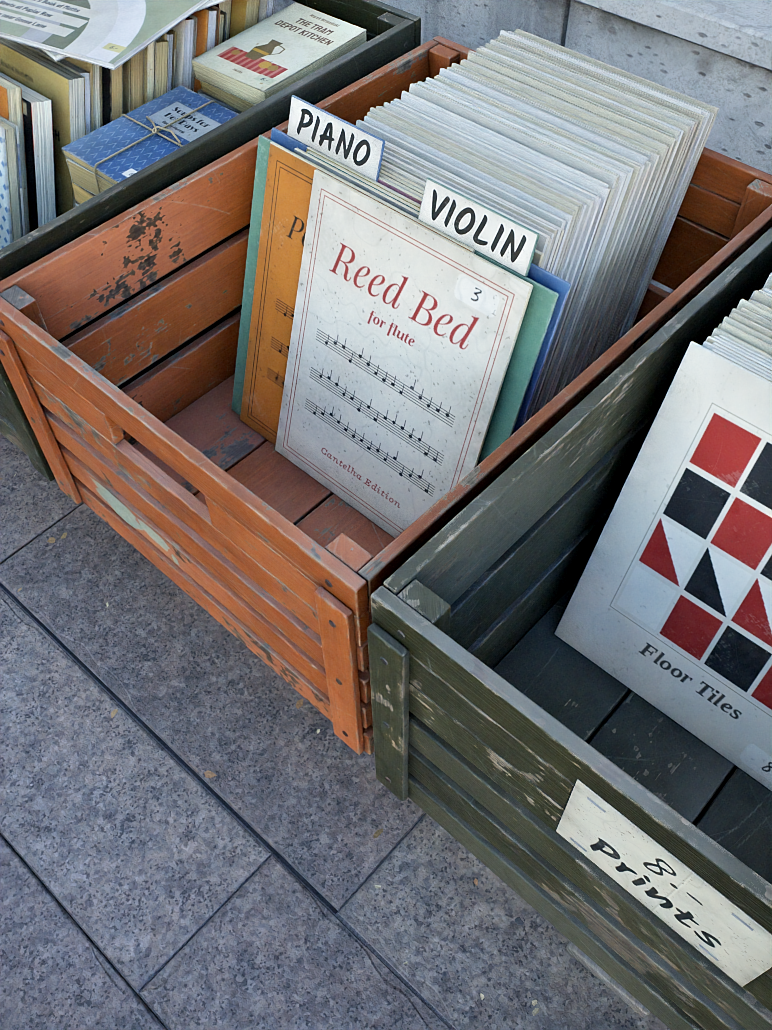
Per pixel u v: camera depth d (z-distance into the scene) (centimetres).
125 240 84.6
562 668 83.0
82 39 93.5
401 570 57.5
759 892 45.8
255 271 91.3
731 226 90.5
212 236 92.3
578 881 61.3
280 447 98.2
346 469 92.5
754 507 68.3
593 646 82.4
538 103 87.0
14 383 83.8
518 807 61.5
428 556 58.0
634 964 63.4
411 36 103.1
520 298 71.3
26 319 75.4
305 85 94.8
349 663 66.0
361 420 88.3
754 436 66.5
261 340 94.1
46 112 95.8
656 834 49.1
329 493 95.6
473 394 78.0
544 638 84.8
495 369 75.5
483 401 77.6
